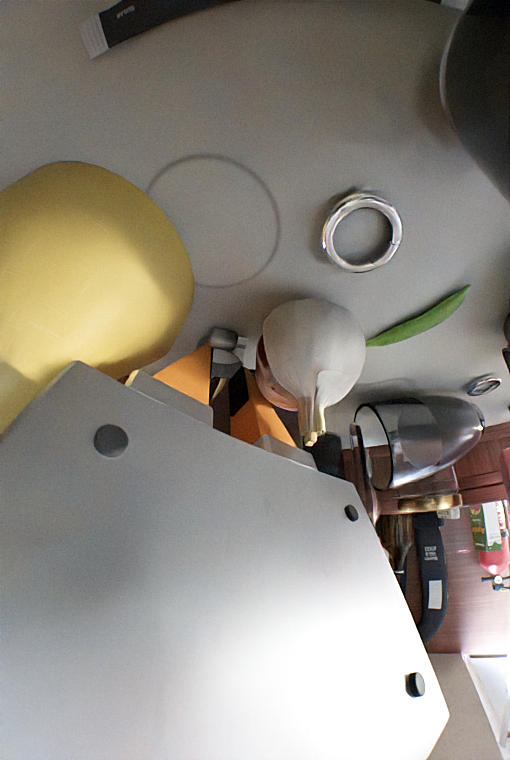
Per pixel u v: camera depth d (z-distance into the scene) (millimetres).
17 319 51
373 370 161
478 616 370
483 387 164
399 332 115
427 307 104
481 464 253
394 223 67
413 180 57
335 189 66
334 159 58
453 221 64
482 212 57
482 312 98
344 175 61
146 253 70
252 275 104
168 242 81
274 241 88
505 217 55
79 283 59
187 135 54
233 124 51
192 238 89
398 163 54
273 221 81
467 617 390
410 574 594
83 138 50
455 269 82
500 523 453
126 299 73
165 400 61
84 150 54
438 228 69
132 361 95
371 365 156
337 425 270
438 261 81
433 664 321
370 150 52
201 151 59
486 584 419
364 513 70
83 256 57
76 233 54
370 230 77
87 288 62
